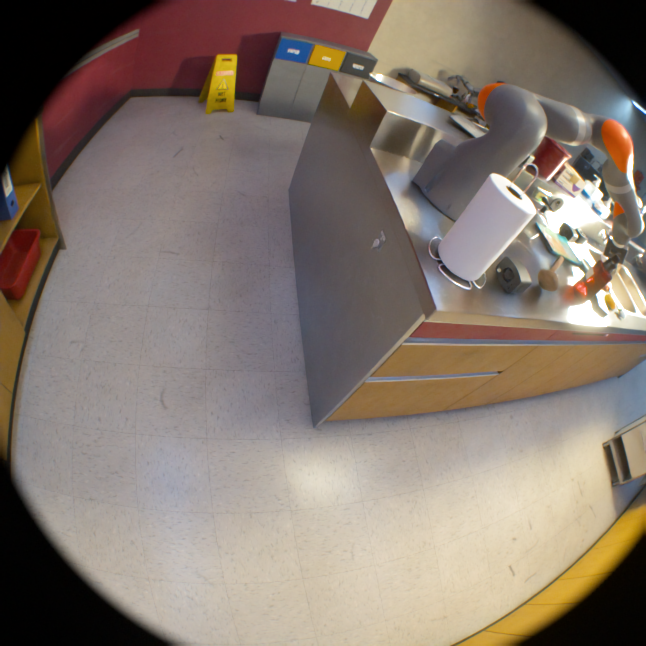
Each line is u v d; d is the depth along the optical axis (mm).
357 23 2324
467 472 1486
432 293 684
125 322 1306
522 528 1373
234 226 1853
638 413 2452
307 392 1461
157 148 2047
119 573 716
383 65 2806
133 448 1043
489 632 839
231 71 2357
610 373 2093
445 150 843
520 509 1441
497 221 606
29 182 897
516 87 627
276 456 1254
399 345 814
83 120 1611
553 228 1274
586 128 647
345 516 1197
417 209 857
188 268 1588
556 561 1279
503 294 787
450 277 738
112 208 1608
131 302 1368
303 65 2403
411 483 1370
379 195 917
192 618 724
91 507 824
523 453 1661
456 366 1024
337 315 1175
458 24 2310
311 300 1482
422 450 1483
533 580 1181
